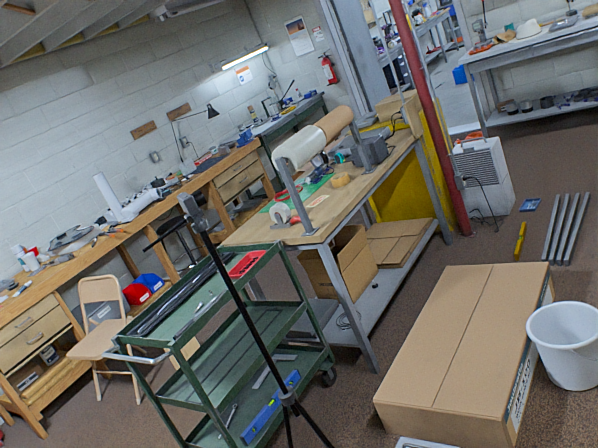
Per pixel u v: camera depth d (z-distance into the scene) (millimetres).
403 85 8447
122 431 3126
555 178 3875
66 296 4287
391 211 3968
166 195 4357
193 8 3824
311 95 6254
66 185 4375
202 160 5178
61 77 4425
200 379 2374
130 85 4963
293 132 6876
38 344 3396
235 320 2758
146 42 5154
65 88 4445
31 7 2803
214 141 5752
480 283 2711
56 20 3371
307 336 2876
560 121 4870
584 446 1886
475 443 2043
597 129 4374
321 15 5918
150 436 2973
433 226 3510
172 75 5378
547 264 2633
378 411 2269
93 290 3492
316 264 2989
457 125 6028
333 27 6016
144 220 4099
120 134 4828
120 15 4173
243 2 6337
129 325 2274
